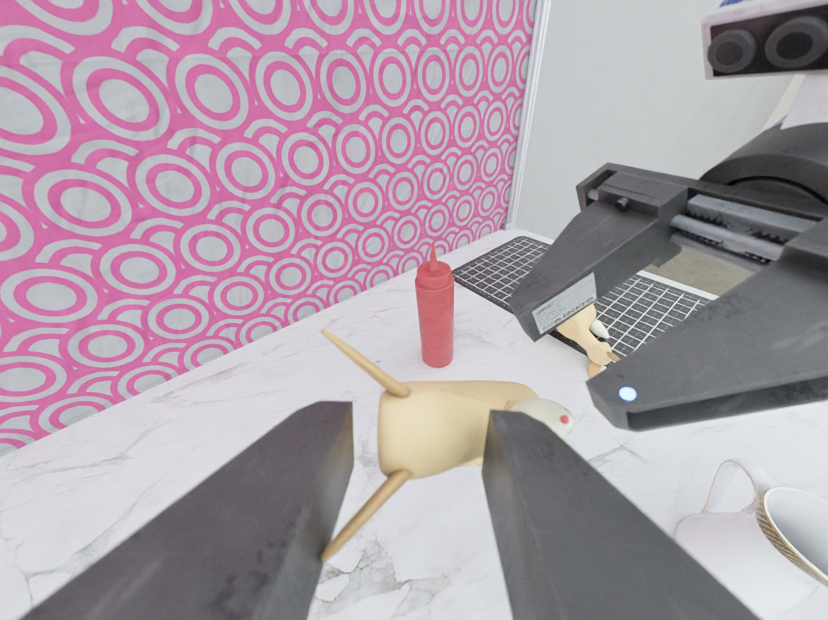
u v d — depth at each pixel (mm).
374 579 267
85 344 385
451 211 683
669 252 137
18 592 277
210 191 388
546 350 469
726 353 84
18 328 340
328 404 84
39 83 271
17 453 390
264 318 524
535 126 820
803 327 78
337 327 548
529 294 135
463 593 256
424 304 374
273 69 368
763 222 100
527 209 997
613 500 58
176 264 404
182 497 55
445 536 288
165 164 349
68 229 327
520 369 442
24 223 306
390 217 585
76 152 304
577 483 61
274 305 523
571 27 723
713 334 88
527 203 980
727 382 80
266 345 523
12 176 287
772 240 107
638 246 127
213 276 440
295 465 63
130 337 412
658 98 1158
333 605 255
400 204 585
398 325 541
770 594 212
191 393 449
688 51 1118
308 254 516
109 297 377
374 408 407
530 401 128
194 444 383
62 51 271
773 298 85
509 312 548
